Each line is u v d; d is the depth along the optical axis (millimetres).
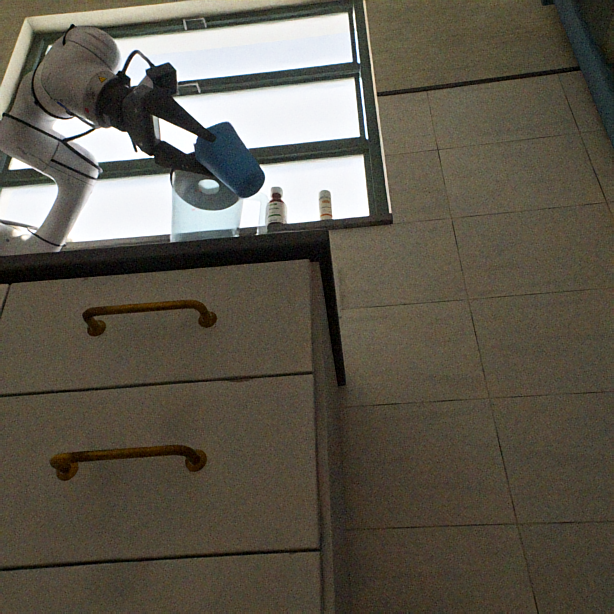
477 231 1151
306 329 616
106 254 683
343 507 827
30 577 515
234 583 493
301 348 605
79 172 1059
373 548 863
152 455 523
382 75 1434
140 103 792
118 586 502
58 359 631
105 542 523
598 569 820
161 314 647
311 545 501
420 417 961
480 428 941
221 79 1577
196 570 502
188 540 515
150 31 1745
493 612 806
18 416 600
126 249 684
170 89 894
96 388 610
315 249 670
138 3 1718
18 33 1697
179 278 672
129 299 663
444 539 859
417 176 1247
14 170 1482
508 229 1145
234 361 605
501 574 829
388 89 1405
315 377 608
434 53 1454
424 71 1423
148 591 497
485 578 828
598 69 1208
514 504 875
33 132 1007
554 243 1115
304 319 623
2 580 517
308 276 653
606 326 1012
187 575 500
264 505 524
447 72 1411
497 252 1119
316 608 476
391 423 961
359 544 868
